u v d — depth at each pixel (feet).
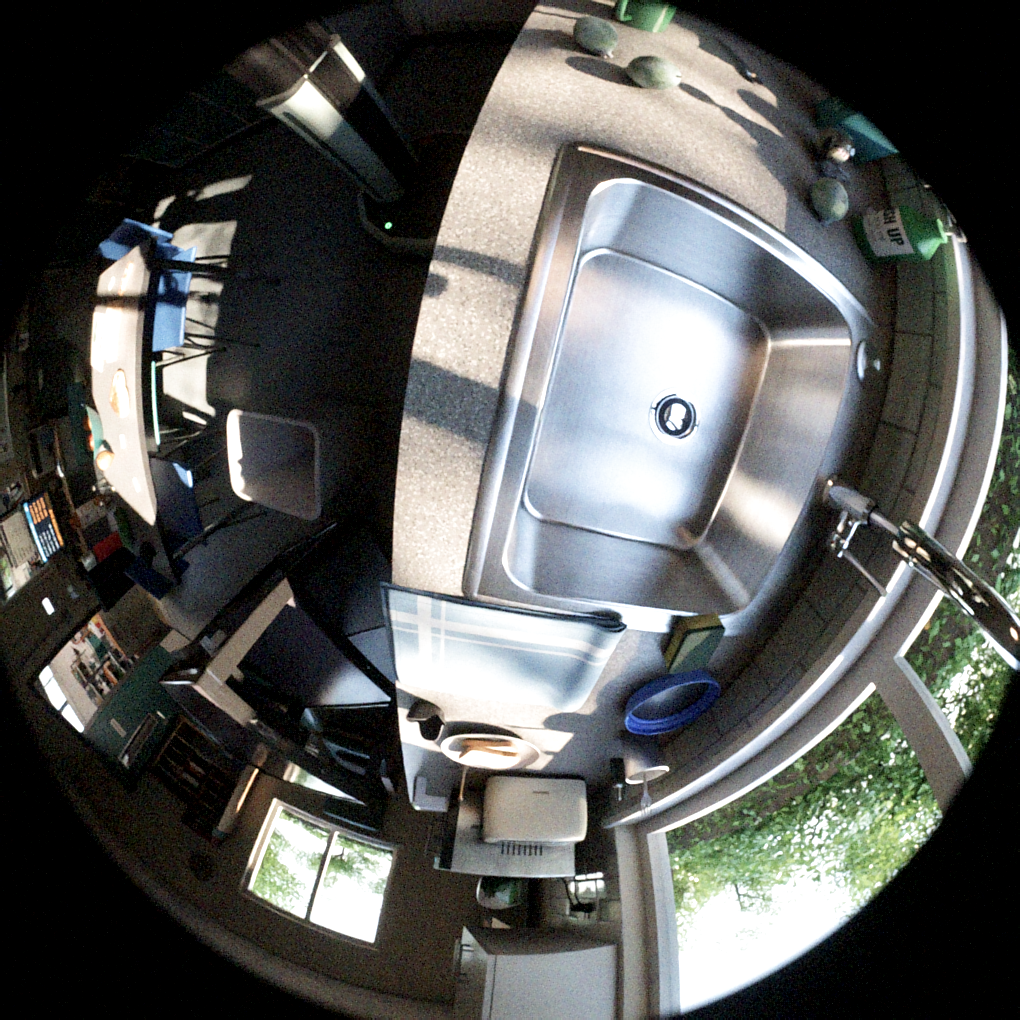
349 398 3.801
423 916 3.152
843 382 0.744
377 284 3.144
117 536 2.089
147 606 6.938
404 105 1.736
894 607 0.659
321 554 2.926
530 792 1.904
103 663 7.104
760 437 1.290
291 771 1.803
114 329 1.040
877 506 0.692
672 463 1.522
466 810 2.113
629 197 0.663
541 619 1.223
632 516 1.662
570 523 1.698
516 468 1.003
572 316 1.262
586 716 1.614
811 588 1.113
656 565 1.533
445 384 0.910
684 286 1.133
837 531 0.841
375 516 4.532
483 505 1.058
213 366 3.528
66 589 2.470
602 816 2.120
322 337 3.434
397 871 4.282
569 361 1.354
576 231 0.677
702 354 1.269
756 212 0.533
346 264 2.997
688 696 1.508
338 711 7.517
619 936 0.784
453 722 1.718
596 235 0.961
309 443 3.921
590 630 1.234
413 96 1.644
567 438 1.510
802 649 1.053
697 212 0.604
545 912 1.801
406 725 1.806
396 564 1.200
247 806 4.183
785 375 1.093
